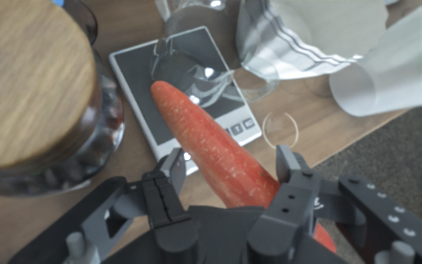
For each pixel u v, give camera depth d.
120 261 0.077
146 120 0.269
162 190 0.105
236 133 0.298
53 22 0.064
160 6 0.333
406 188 1.589
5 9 0.062
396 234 0.079
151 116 0.271
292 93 0.365
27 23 0.062
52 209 0.246
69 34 0.065
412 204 1.573
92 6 0.305
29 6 0.064
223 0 0.366
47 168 0.076
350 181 0.109
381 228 0.086
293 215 0.083
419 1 0.511
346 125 0.382
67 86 0.062
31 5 0.064
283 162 0.138
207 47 0.311
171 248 0.070
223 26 0.356
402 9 0.489
